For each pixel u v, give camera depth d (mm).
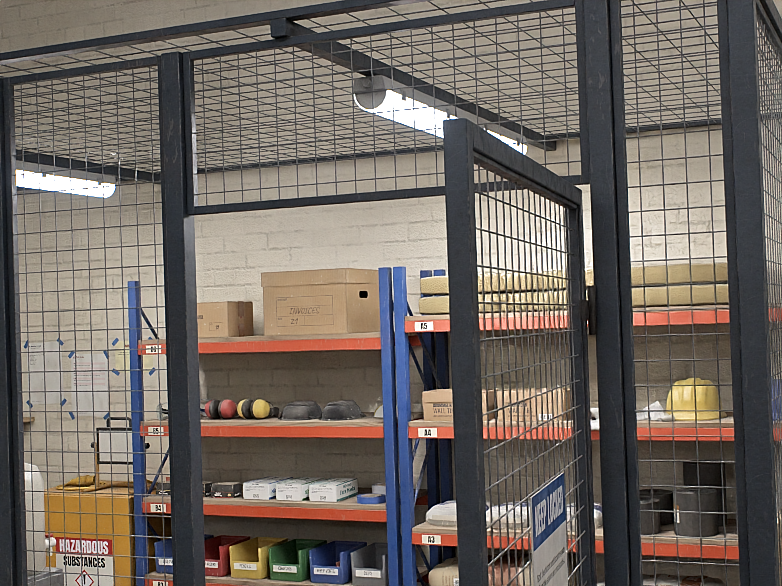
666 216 4615
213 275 5429
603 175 2438
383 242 5092
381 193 2653
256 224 5341
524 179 1896
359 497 4660
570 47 4770
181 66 2861
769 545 2305
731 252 2351
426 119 3468
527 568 4414
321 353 5208
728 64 2355
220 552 4918
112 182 5028
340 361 5171
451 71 4972
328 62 5201
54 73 3016
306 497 4813
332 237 5189
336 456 5176
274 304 4861
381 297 4586
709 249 4549
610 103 2434
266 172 5322
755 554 2315
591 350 4730
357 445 5136
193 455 2842
